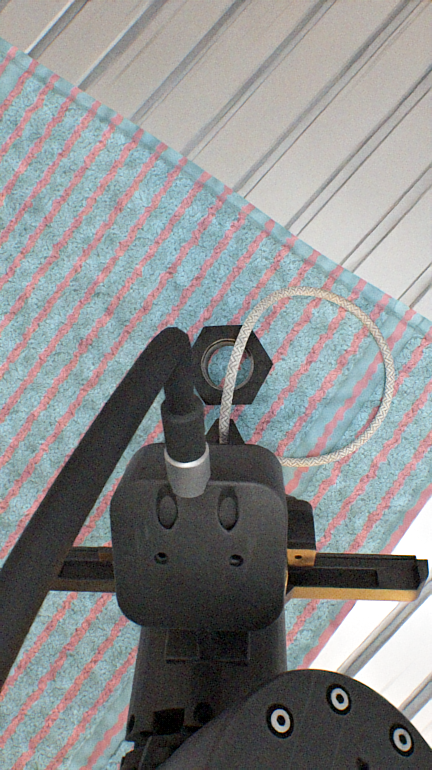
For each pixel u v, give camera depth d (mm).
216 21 358
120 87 360
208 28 358
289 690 118
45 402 352
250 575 144
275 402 342
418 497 333
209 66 356
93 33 362
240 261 346
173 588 147
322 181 348
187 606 148
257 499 137
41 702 346
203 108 355
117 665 343
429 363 336
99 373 350
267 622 148
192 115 356
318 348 341
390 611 336
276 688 117
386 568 224
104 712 343
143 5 361
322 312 341
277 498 137
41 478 351
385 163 346
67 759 343
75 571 232
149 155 353
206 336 321
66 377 352
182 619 150
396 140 346
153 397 94
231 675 174
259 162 354
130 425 87
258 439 342
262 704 114
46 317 354
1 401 354
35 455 351
